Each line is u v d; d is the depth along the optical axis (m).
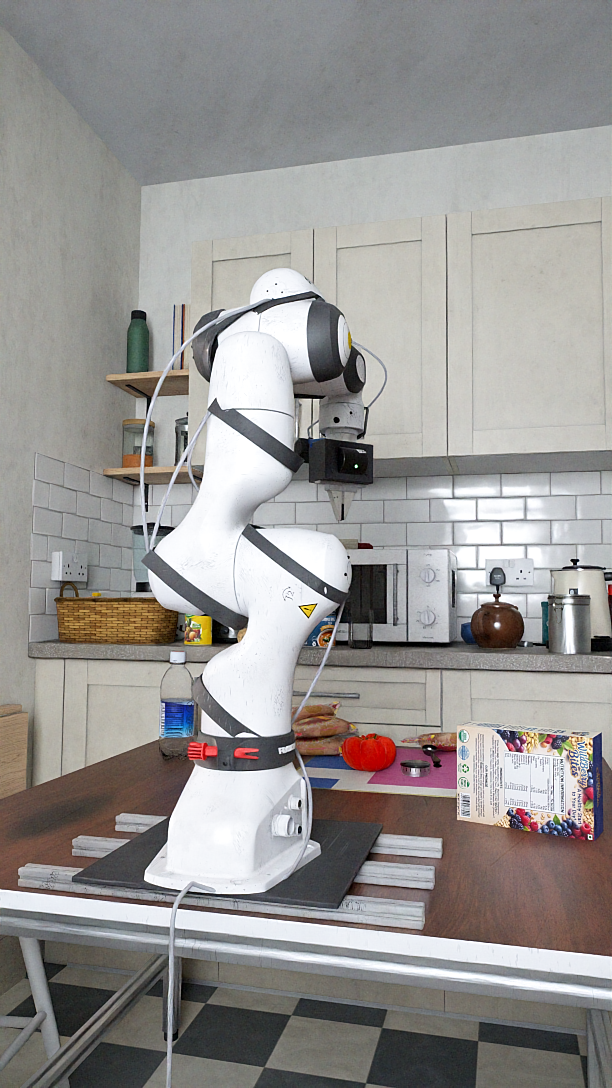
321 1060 1.760
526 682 1.902
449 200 2.629
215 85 2.344
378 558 2.163
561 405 2.180
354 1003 2.005
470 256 2.264
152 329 2.859
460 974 0.767
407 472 2.516
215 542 0.934
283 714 0.932
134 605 2.160
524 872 0.946
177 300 2.844
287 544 0.918
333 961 0.796
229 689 0.912
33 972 1.588
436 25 2.094
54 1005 1.990
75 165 2.462
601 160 2.519
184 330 2.615
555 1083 1.683
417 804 1.266
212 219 2.834
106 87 2.357
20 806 1.232
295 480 2.683
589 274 2.188
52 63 2.254
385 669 1.986
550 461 2.305
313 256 2.387
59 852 1.007
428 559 2.130
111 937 0.850
